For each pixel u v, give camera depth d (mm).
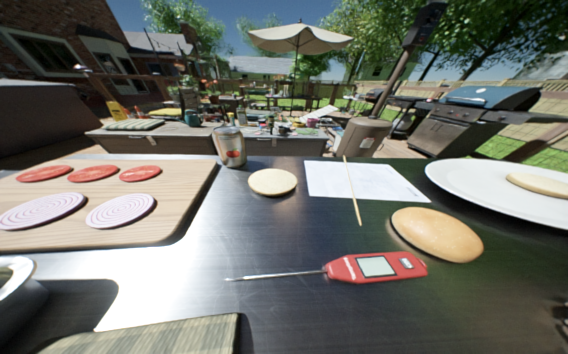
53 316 134
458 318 142
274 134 1507
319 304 148
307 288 159
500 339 131
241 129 1619
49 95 2217
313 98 3802
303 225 229
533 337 133
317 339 128
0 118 1837
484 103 1655
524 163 3079
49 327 128
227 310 142
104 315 136
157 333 117
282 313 141
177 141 1464
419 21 1018
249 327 132
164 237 188
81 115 2614
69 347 108
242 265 177
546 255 201
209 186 304
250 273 170
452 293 160
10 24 4750
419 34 1049
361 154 1709
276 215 244
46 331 126
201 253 187
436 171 359
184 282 160
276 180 305
